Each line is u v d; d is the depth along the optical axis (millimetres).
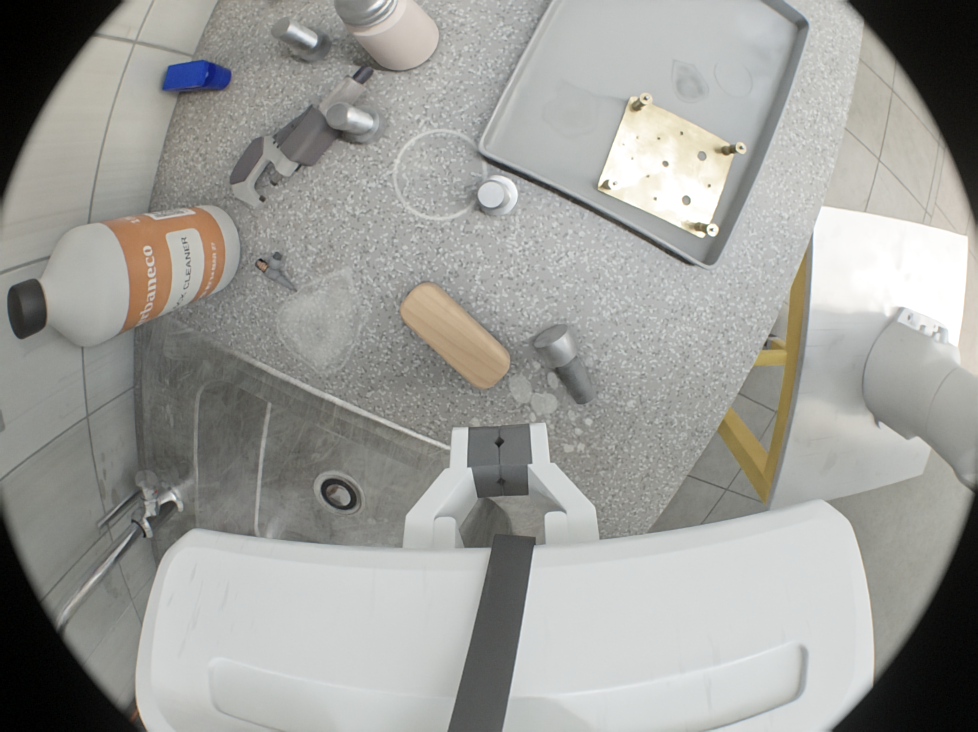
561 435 403
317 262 373
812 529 90
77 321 205
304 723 71
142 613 538
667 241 333
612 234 341
